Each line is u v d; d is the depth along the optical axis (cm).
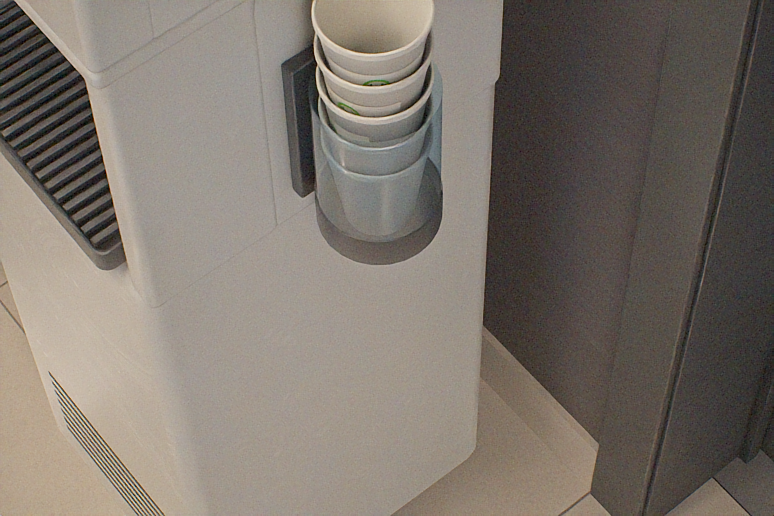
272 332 144.8
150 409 148.0
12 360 201.4
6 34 140.1
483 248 160.0
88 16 104.7
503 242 177.2
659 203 145.5
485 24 134.4
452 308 163.7
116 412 160.8
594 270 164.4
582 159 154.6
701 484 191.3
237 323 140.2
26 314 171.0
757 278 157.9
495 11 134.1
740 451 192.4
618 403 173.0
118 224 125.3
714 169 135.9
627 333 163.2
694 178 138.9
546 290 175.2
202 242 129.2
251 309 140.1
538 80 153.2
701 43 127.8
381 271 149.9
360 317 153.0
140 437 158.1
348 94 115.1
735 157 135.7
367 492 179.5
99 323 145.8
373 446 172.9
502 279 182.3
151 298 130.0
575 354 177.8
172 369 138.8
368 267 148.0
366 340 156.7
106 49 107.7
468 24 132.8
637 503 182.5
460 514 190.6
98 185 131.9
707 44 127.2
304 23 119.3
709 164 136.0
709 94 130.6
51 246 144.8
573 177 157.8
